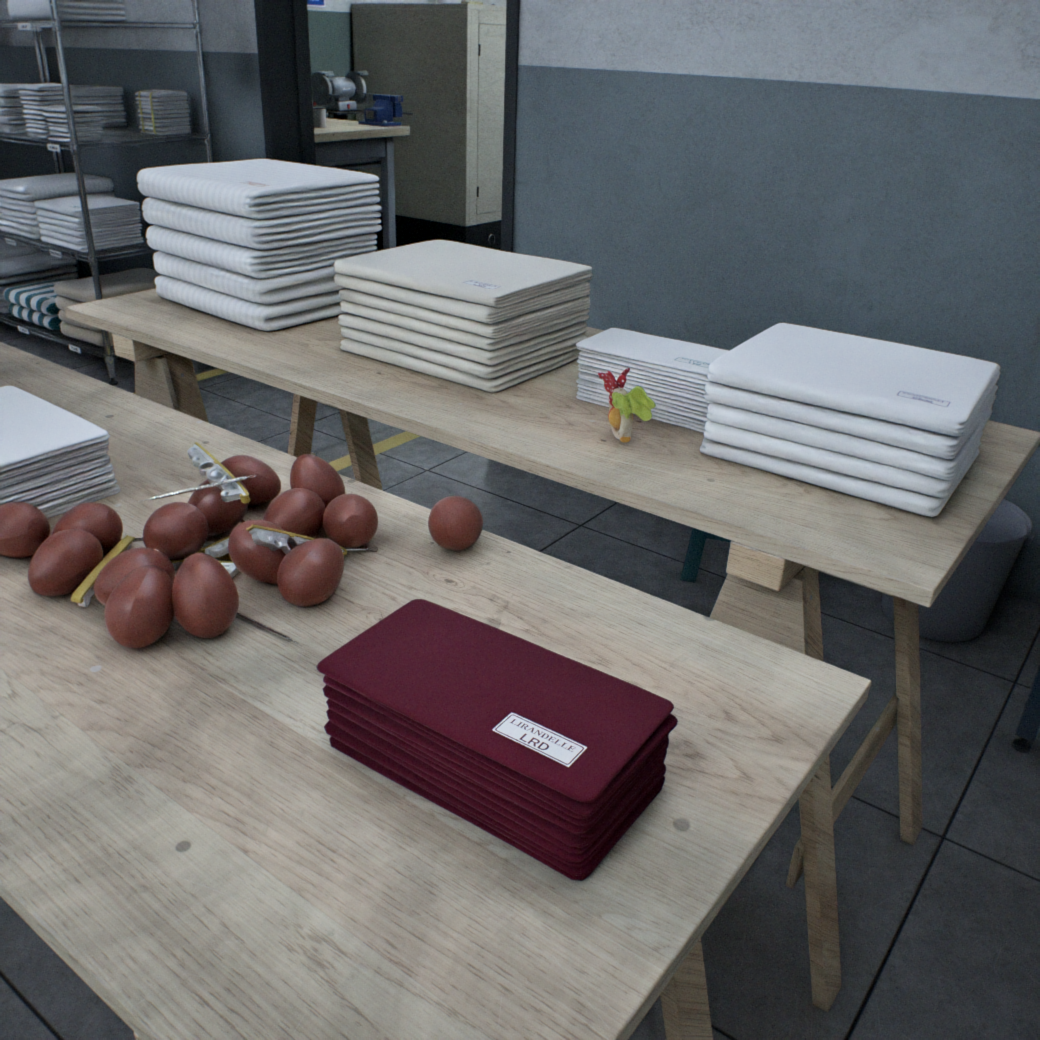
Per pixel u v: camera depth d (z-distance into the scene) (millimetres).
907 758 1624
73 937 576
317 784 705
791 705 808
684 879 636
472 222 5813
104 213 3569
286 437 3277
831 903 1348
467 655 725
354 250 1833
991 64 2075
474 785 658
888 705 1574
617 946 586
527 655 728
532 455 1273
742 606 1200
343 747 740
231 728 758
